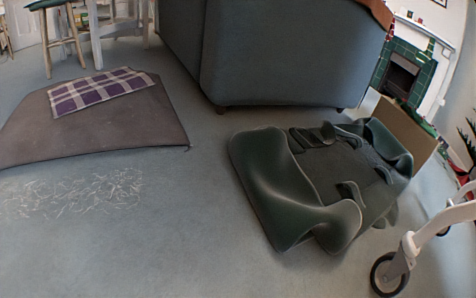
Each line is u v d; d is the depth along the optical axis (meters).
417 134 0.415
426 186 0.413
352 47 0.450
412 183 0.430
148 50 1.287
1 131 0.416
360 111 0.863
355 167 0.482
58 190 0.379
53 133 0.421
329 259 0.283
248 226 0.347
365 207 0.361
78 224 0.327
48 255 0.272
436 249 0.197
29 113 0.482
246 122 0.614
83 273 0.262
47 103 0.528
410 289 0.164
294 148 0.518
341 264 0.270
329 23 0.386
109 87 0.551
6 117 0.604
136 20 1.135
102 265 0.277
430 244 0.223
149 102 0.528
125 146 0.451
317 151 0.528
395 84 1.454
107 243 0.308
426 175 0.469
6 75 1.090
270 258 0.298
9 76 1.052
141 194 0.391
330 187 0.420
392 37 1.074
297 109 0.731
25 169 0.413
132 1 4.259
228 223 0.351
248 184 0.373
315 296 0.234
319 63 0.489
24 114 0.477
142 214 0.357
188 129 0.565
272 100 0.570
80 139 0.427
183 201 0.385
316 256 0.291
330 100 0.618
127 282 0.262
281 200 0.325
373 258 0.262
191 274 0.279
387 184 0.420
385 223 0.322
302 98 0.584
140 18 3.113
